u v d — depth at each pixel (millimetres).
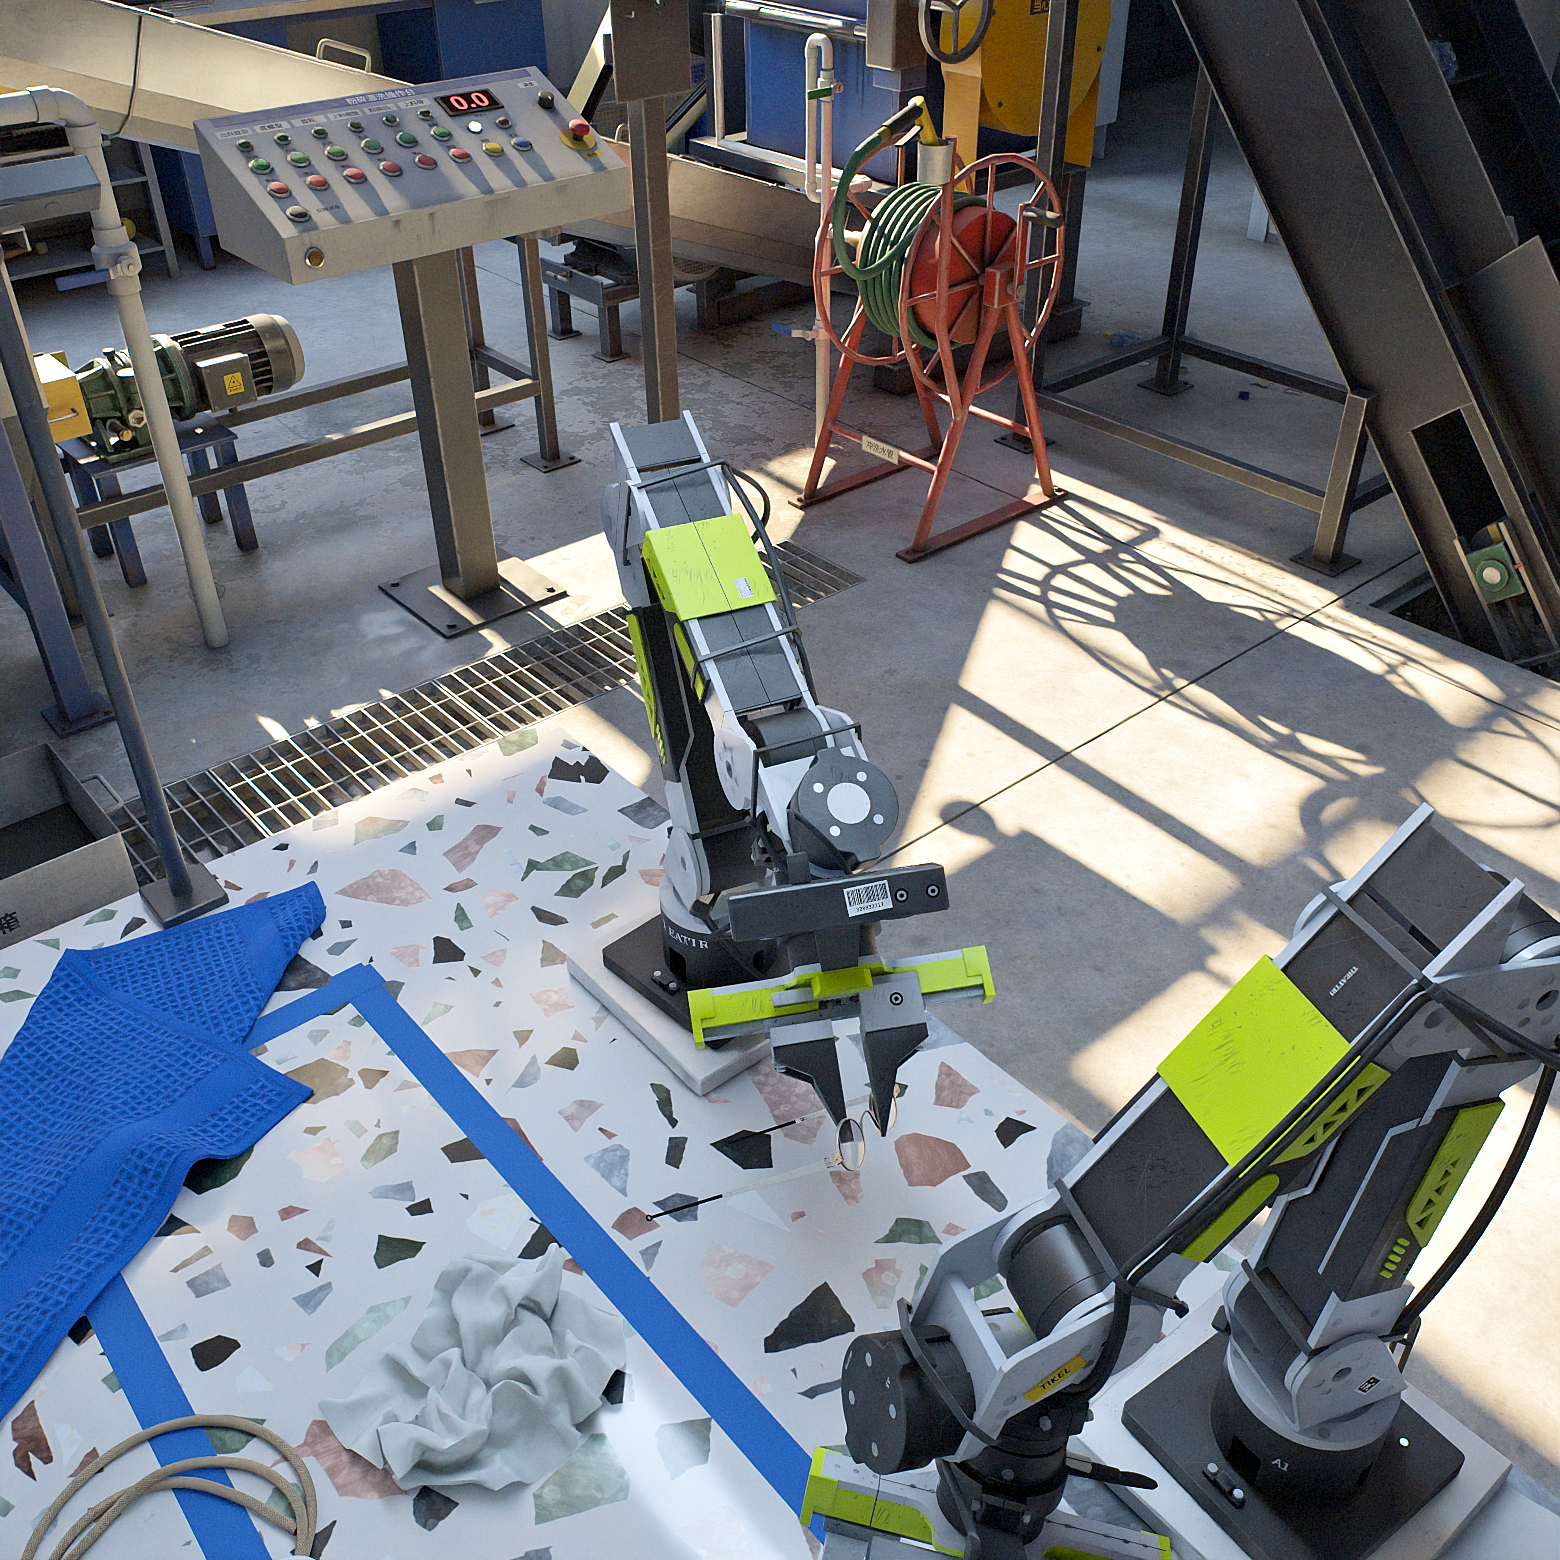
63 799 2783
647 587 1096
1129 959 2449
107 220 2764
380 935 1308
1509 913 609
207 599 3229
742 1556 865
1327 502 3480
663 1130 1125
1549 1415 1791
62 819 2749
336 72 3319
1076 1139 1114
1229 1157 649
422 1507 891
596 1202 1072
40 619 2900
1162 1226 664
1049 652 3245
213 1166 1102
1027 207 3258
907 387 4462
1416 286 3170
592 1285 1015
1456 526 3387
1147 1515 873
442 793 1479
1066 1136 1117
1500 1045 667
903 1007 901
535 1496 896
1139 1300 673
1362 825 2735
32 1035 1187
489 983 1257
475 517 3353
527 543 3694
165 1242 1047
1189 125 7286
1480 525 3433
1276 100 3248
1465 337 3199
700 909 1131
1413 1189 706
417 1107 1146
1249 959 2446
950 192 3148
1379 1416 824
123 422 3402
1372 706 3058
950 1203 1068
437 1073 1174
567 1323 987
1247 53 3257
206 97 3166
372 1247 1042
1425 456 3380
